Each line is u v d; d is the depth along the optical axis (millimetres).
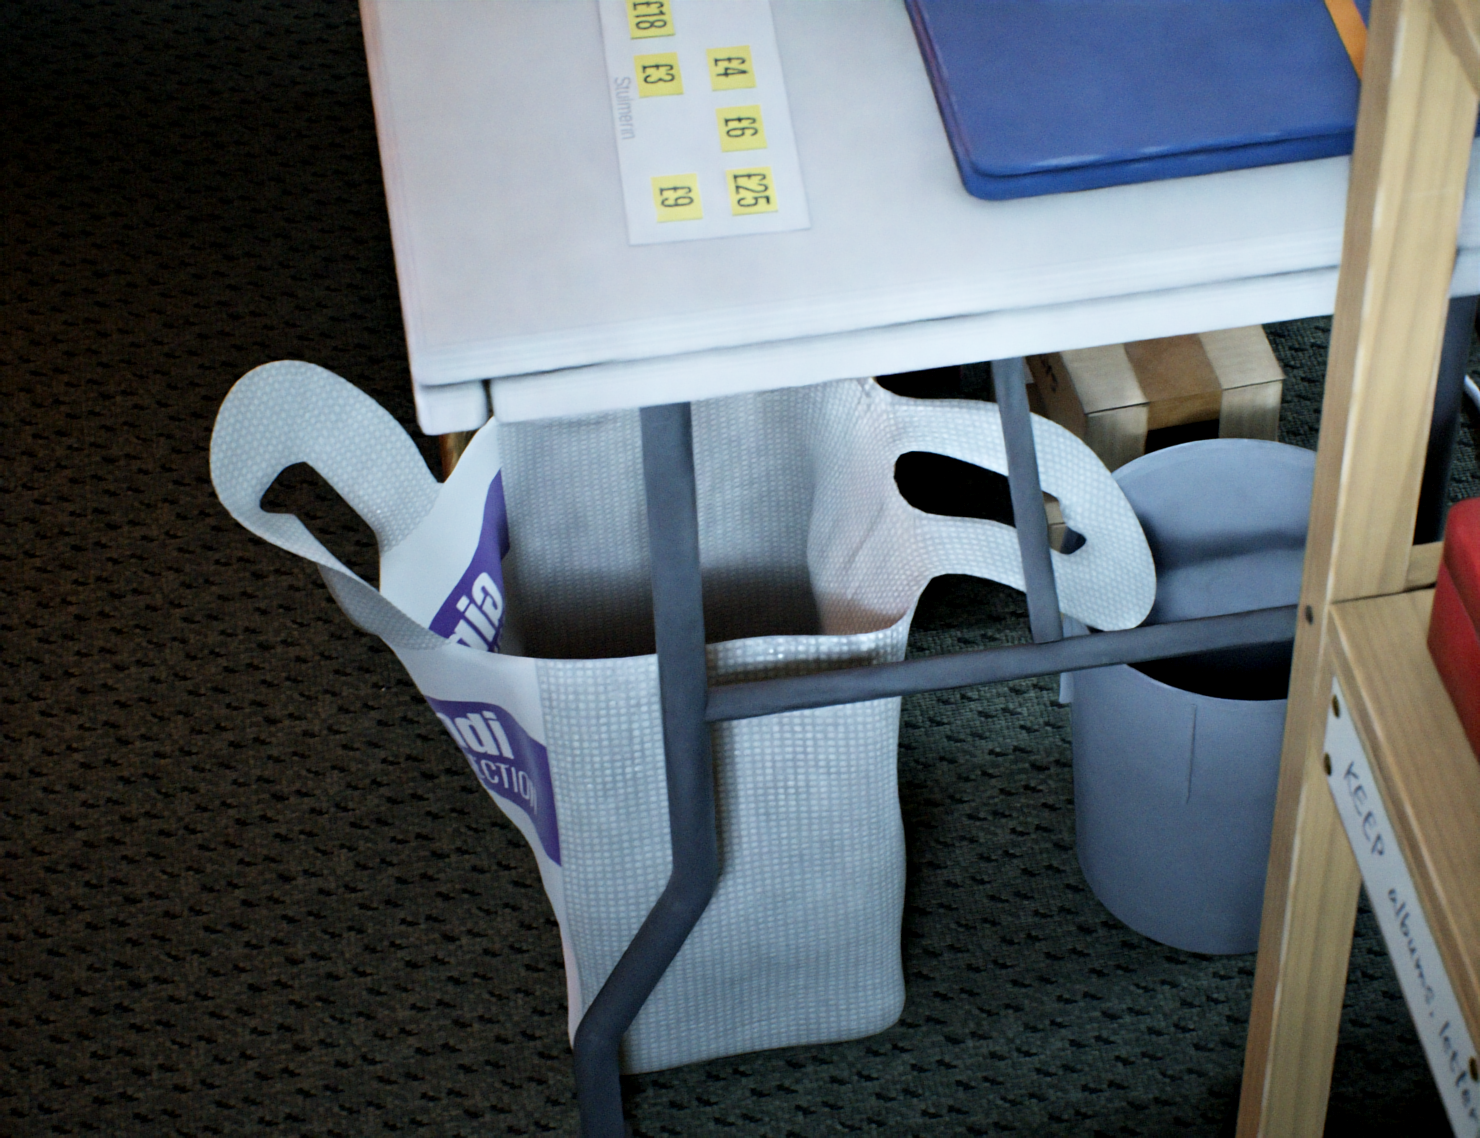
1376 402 1290
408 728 2264
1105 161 1460
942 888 2161
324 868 2186
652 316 1429
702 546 2164
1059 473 2022
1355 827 1364
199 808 2222
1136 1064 2066
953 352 1461
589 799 1903
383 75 1544
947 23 1522
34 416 2477
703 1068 2073
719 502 2134
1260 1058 1597
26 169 2667
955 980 2112
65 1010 2115
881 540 1949
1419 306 1258
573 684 1856
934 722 2256
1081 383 2211
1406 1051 2067
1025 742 2242
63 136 2694
